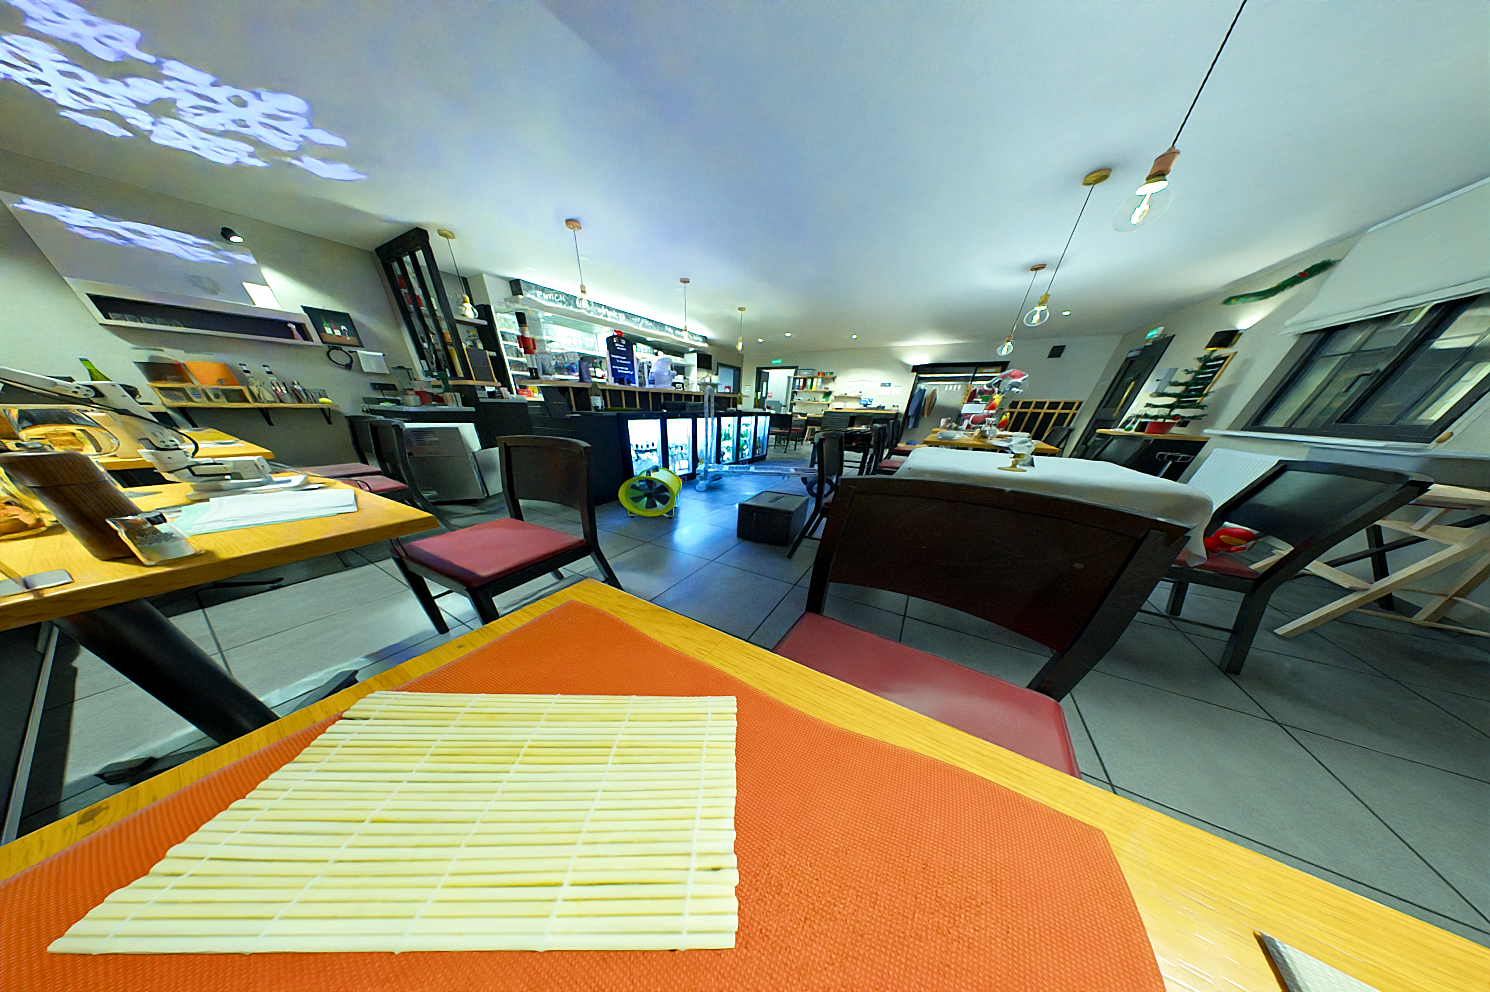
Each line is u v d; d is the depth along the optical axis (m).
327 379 2.822
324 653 1.058
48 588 0.342
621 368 3.195
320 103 1.394
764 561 1.761
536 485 1.206
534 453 1.167
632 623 0.311
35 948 0.122
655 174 1.774
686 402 3.341
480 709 0.211
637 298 3.899
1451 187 1.715
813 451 3.657
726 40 1.112
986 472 1.083
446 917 0.127
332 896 0.132
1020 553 0.545
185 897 0.130
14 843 0.150
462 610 1.289
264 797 0.164
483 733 0.198
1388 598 1.436
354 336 2.860
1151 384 3.716
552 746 0.192
